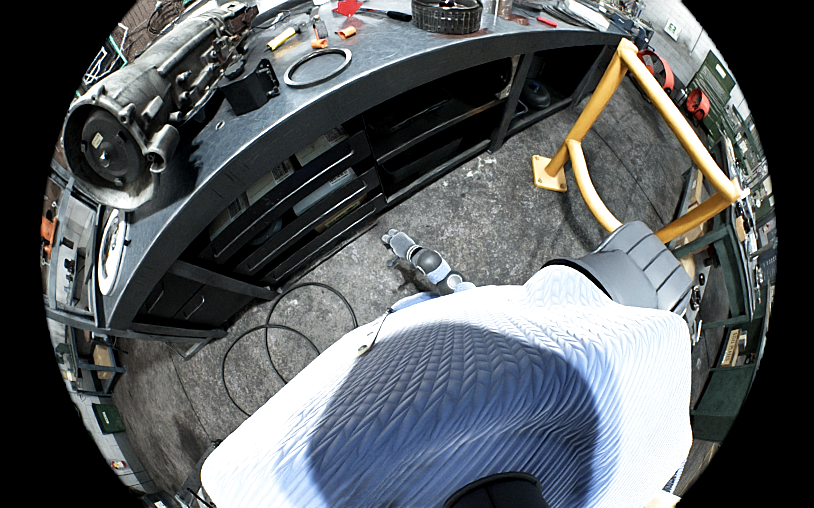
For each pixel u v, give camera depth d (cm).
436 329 17.8
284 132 53.8
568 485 5.8
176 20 33.4
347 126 88.0
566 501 5.4
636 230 18.4
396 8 67.2
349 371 16.3
